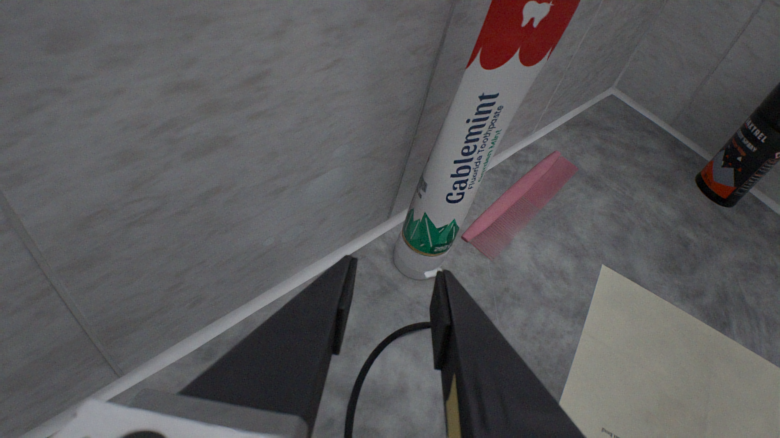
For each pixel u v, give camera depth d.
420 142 0.292
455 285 0.133
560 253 0.359
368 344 0.279
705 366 0.313
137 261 0.184
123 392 0.233
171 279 0.209
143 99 0.138
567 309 0.325
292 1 0.152
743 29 0.423
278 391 0.080
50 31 0.105
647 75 0.517
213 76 0.151
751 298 0.369
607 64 0.473
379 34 0.194
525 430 0.079
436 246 0.287
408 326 0.287
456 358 0.102
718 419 0.286
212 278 0.232
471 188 0.259
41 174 0.129
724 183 0.433
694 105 0.492
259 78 0.165
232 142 0.178
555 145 0.454
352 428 0.242
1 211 0.127
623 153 0.471
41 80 0.111
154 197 0.168
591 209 0.401
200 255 0.212
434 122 0.286
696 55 0.467
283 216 0.239
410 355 0.280
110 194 0.153
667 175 0.462
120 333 0.208
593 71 0.453
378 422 0.250
